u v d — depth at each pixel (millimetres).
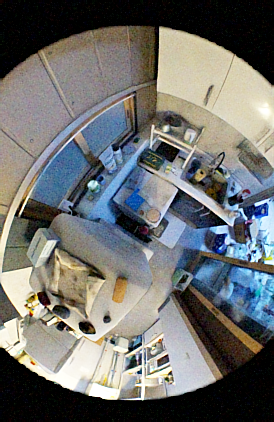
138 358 753
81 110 339
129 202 959
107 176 834
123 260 363
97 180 766
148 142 988
